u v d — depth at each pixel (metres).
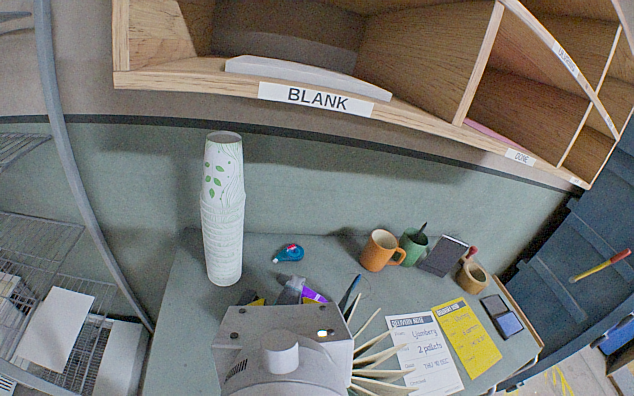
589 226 0.670
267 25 0.356
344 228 0.683
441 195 0.664
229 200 0.354
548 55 0.158
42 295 0.315
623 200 0.502
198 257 0.526
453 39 0.176
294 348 0.095
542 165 0.240
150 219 0.570
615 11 0.100
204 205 0.362
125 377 0.647
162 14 0.154
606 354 0.954
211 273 0.458
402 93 0.266
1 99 0.295
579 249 0.708
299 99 0.161
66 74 0.323
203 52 0.318
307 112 0.465
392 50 0.285
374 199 0.631
